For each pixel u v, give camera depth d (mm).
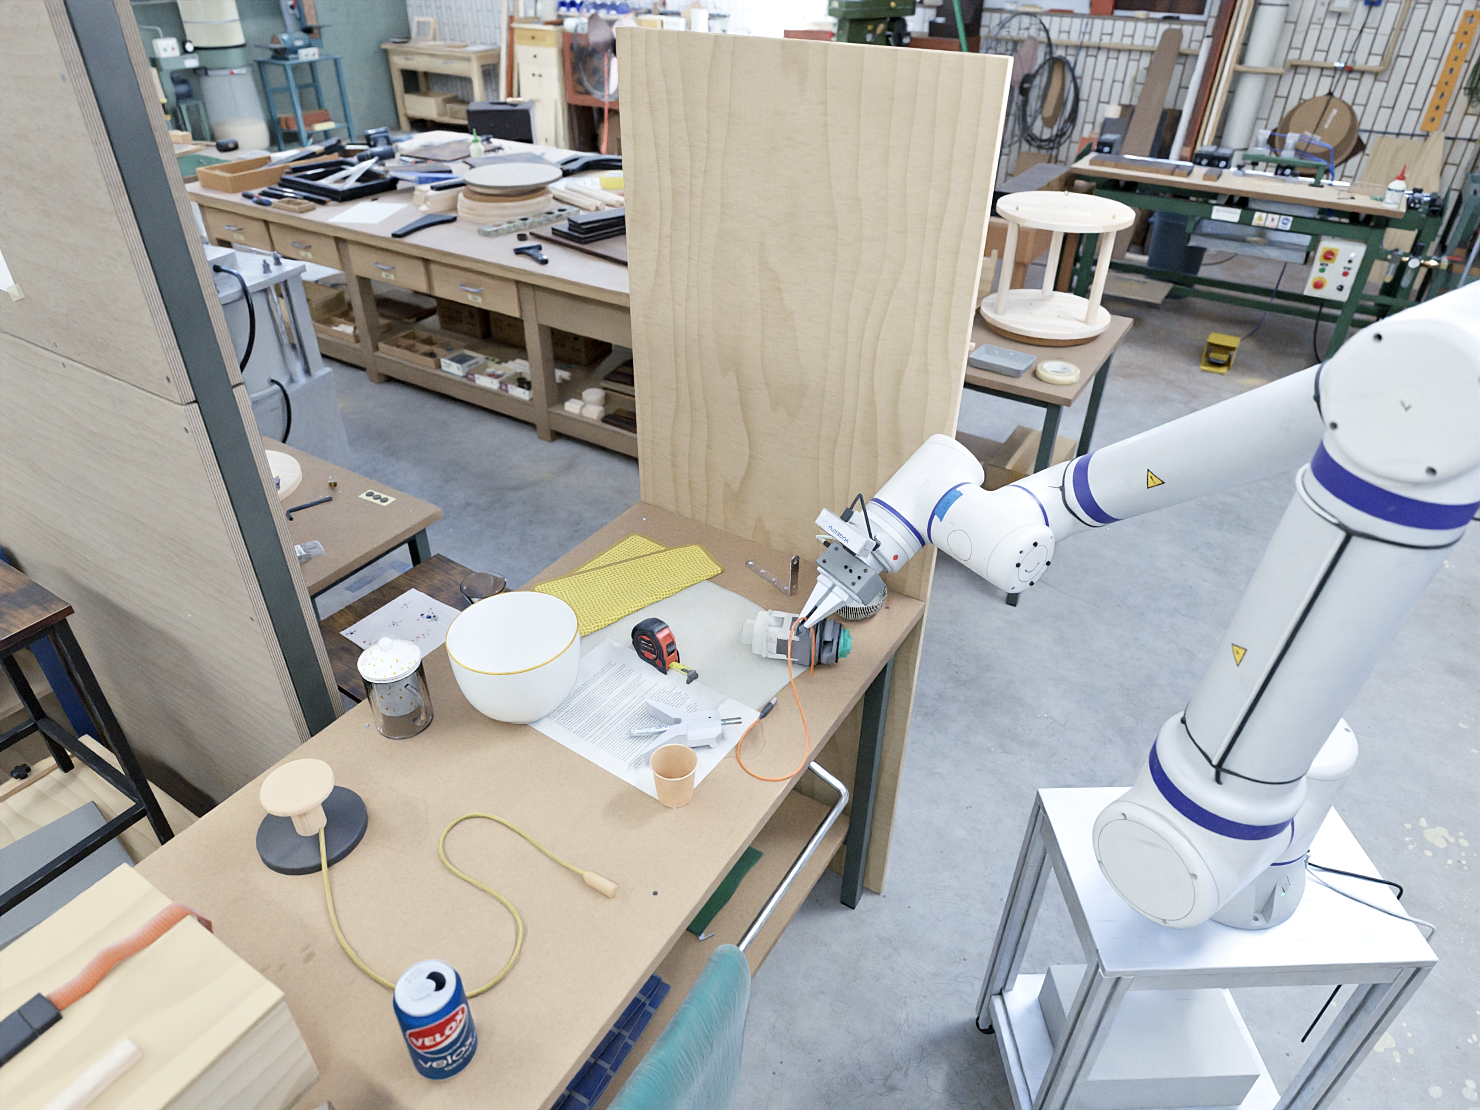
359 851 1142
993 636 2748
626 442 3488
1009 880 2051
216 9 6849
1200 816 1008
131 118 935
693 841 1161
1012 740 2401
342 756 1271
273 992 826
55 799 1732
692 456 1703
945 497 1255
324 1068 926
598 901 1088
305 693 1356
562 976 1011
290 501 2158
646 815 1193
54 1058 775
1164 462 1104
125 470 1256
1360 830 2169
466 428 3818
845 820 1886
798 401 1518
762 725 1328
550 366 3575
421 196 3901
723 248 1457
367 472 3512
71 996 816
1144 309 5065
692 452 1698
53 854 1607
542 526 3215
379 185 4089
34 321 1189
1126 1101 1496
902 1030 1771
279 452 2315
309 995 989
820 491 1581
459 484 3445
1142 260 5780
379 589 2001
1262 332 4804
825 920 1966
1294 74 5440
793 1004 1812
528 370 3891
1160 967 1191
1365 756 2363
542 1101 903
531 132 6258
